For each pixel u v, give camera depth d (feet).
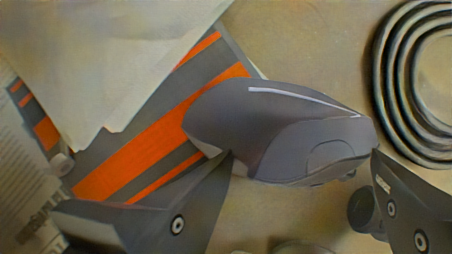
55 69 0.501
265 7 0.532
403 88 0.516
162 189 0.303
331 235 0.570
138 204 0.271
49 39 0.494
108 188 0.560
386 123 0.522
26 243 0.598
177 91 0.537
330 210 0.565
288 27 0.534
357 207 0.509
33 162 0.576
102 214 0.191
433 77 0.531
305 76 0.542
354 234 0.568
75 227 0.202
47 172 0.533
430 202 0.212
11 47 0.520
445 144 0.527
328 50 0.536
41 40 0.497
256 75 0.530
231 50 0.527
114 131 0.543
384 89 0.528
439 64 0.528
